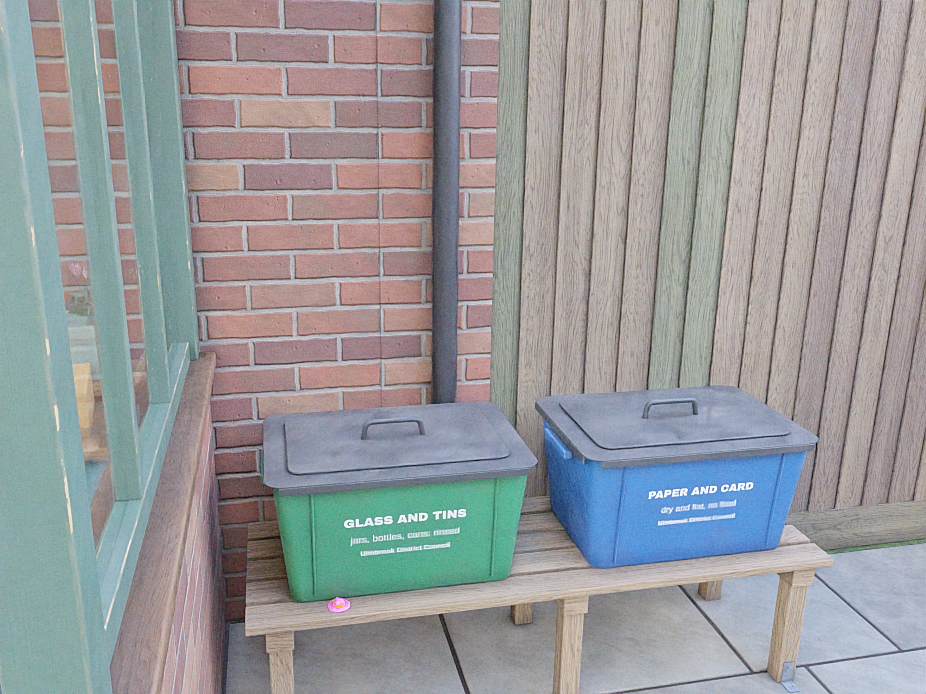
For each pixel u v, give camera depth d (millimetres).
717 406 2179
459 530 1865
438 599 1870
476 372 2322
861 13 2296
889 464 2761
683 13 2186
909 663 2240
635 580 1953
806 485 2712
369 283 2190
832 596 2537
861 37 2316
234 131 2014
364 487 1752
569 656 1989
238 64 1975
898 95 2392
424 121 2101
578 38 2147
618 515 1943
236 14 1944
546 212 2262
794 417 2616
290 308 2163
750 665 2225
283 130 2038
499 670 2191
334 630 2347
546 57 2145
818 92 2333
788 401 2605
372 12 2007
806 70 2314
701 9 2199
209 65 1962
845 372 2619
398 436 1961
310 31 1989
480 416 2090
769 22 2249
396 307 2220
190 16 1925
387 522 1816
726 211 2381
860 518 2792
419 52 2052
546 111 2184
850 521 2787
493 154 2162
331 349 2218
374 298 2204
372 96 2061
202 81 1968
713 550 2048
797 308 2516
